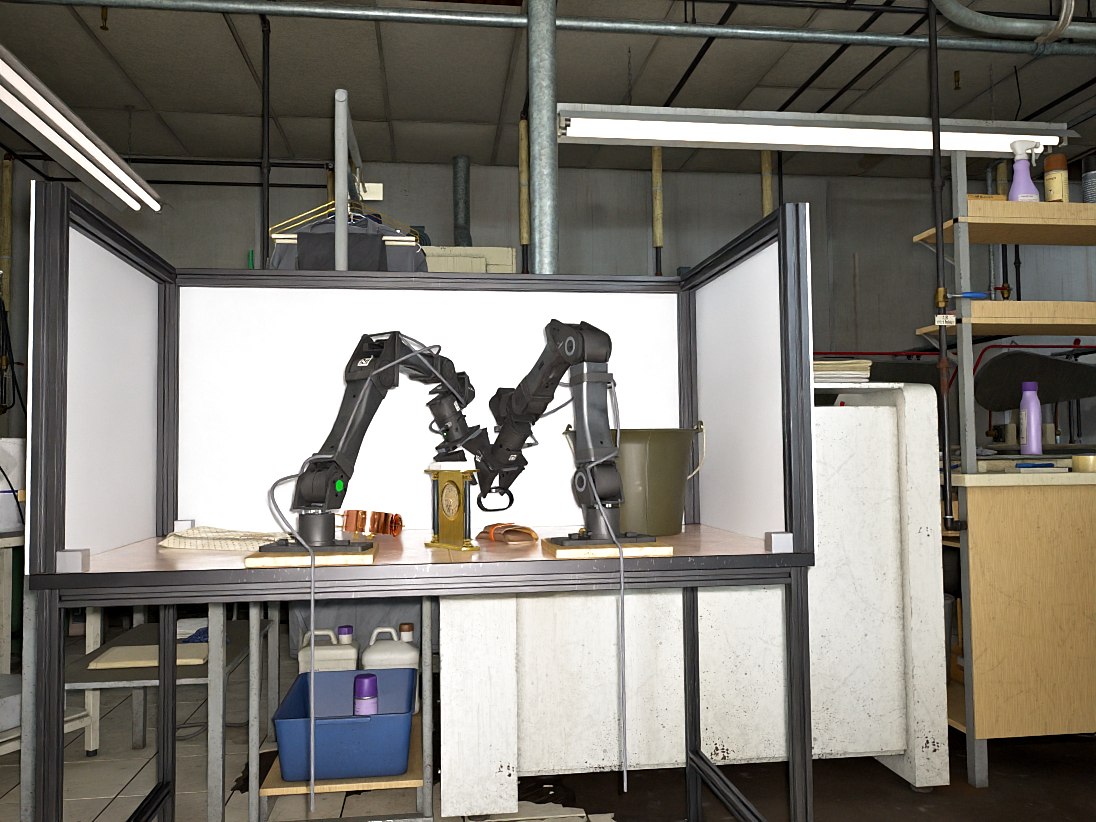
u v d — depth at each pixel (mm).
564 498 2261
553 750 2376
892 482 2536
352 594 1493
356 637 3074
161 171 5288
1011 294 5961
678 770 2693
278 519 2162
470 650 2321
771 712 2458
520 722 2368
